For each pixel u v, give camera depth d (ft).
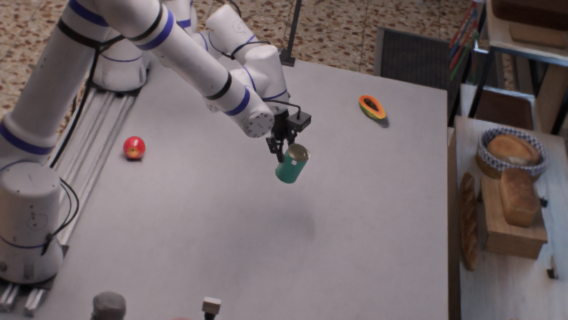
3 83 17.933
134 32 9.209
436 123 13.631
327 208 11.828
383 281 10.997
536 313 12.630
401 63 20.691
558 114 16.279
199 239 11.049
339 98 13.731
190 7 12.782
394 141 13.135
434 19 22.476
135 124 12.516
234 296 10.451
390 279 11.041
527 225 13.345
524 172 13.679
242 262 10.871
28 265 9.915
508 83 20.786
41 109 9.800
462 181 14.384
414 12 22.586
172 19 9.401
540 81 17.934
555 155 15.488
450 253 14.162
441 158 13.004
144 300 10.202
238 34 11.821
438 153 13.082
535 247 13.342
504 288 12.899
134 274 10.468
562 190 14.794
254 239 11.194
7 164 9.884
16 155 9.919
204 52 9.822
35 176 9.716
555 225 14.107
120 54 12.592
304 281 10.795
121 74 12.724
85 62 9.703
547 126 16.868
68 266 10.407
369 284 10.923
